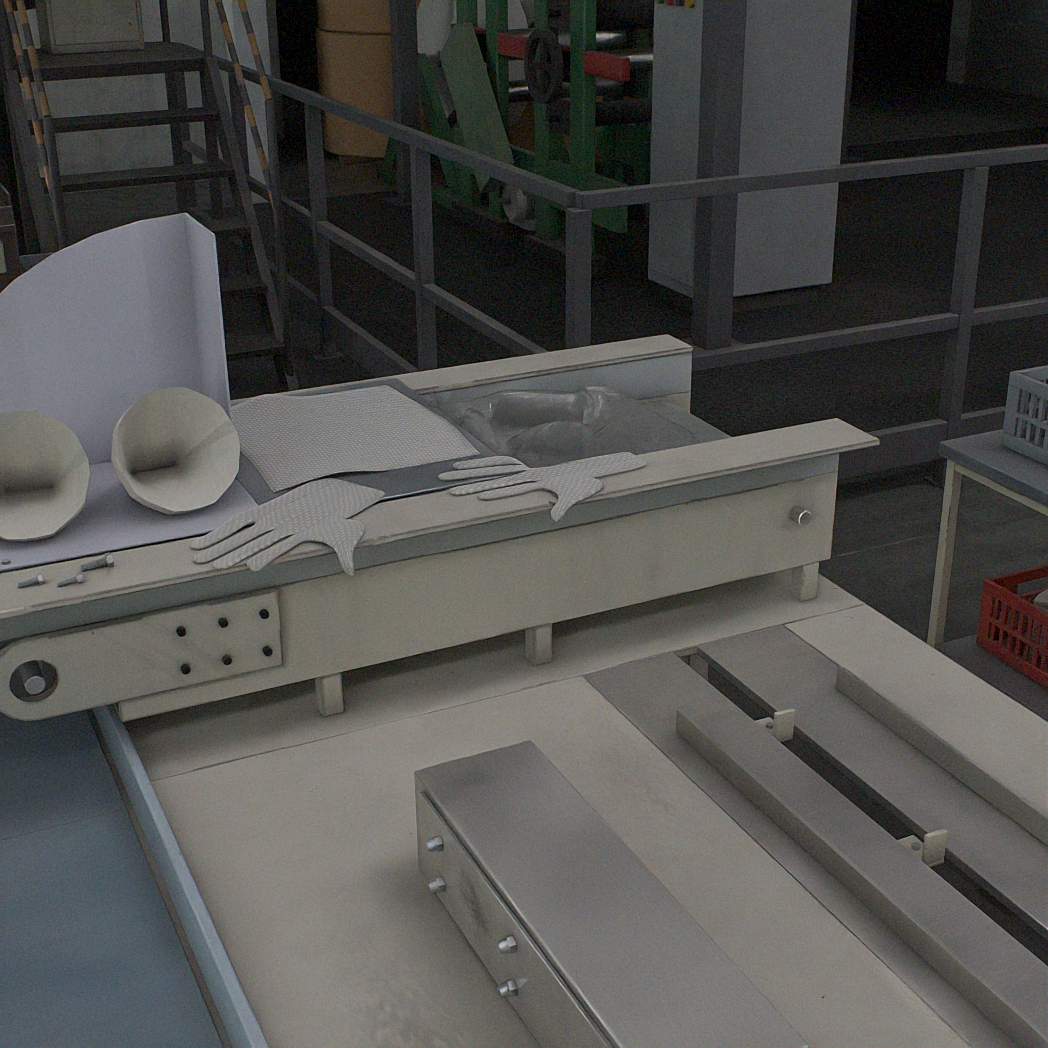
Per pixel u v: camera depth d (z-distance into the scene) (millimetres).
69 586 1419
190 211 7677
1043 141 10640
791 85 6234
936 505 4559
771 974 1263
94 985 1316
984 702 1671
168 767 1566
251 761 1575
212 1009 1297
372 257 5246
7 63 5529
